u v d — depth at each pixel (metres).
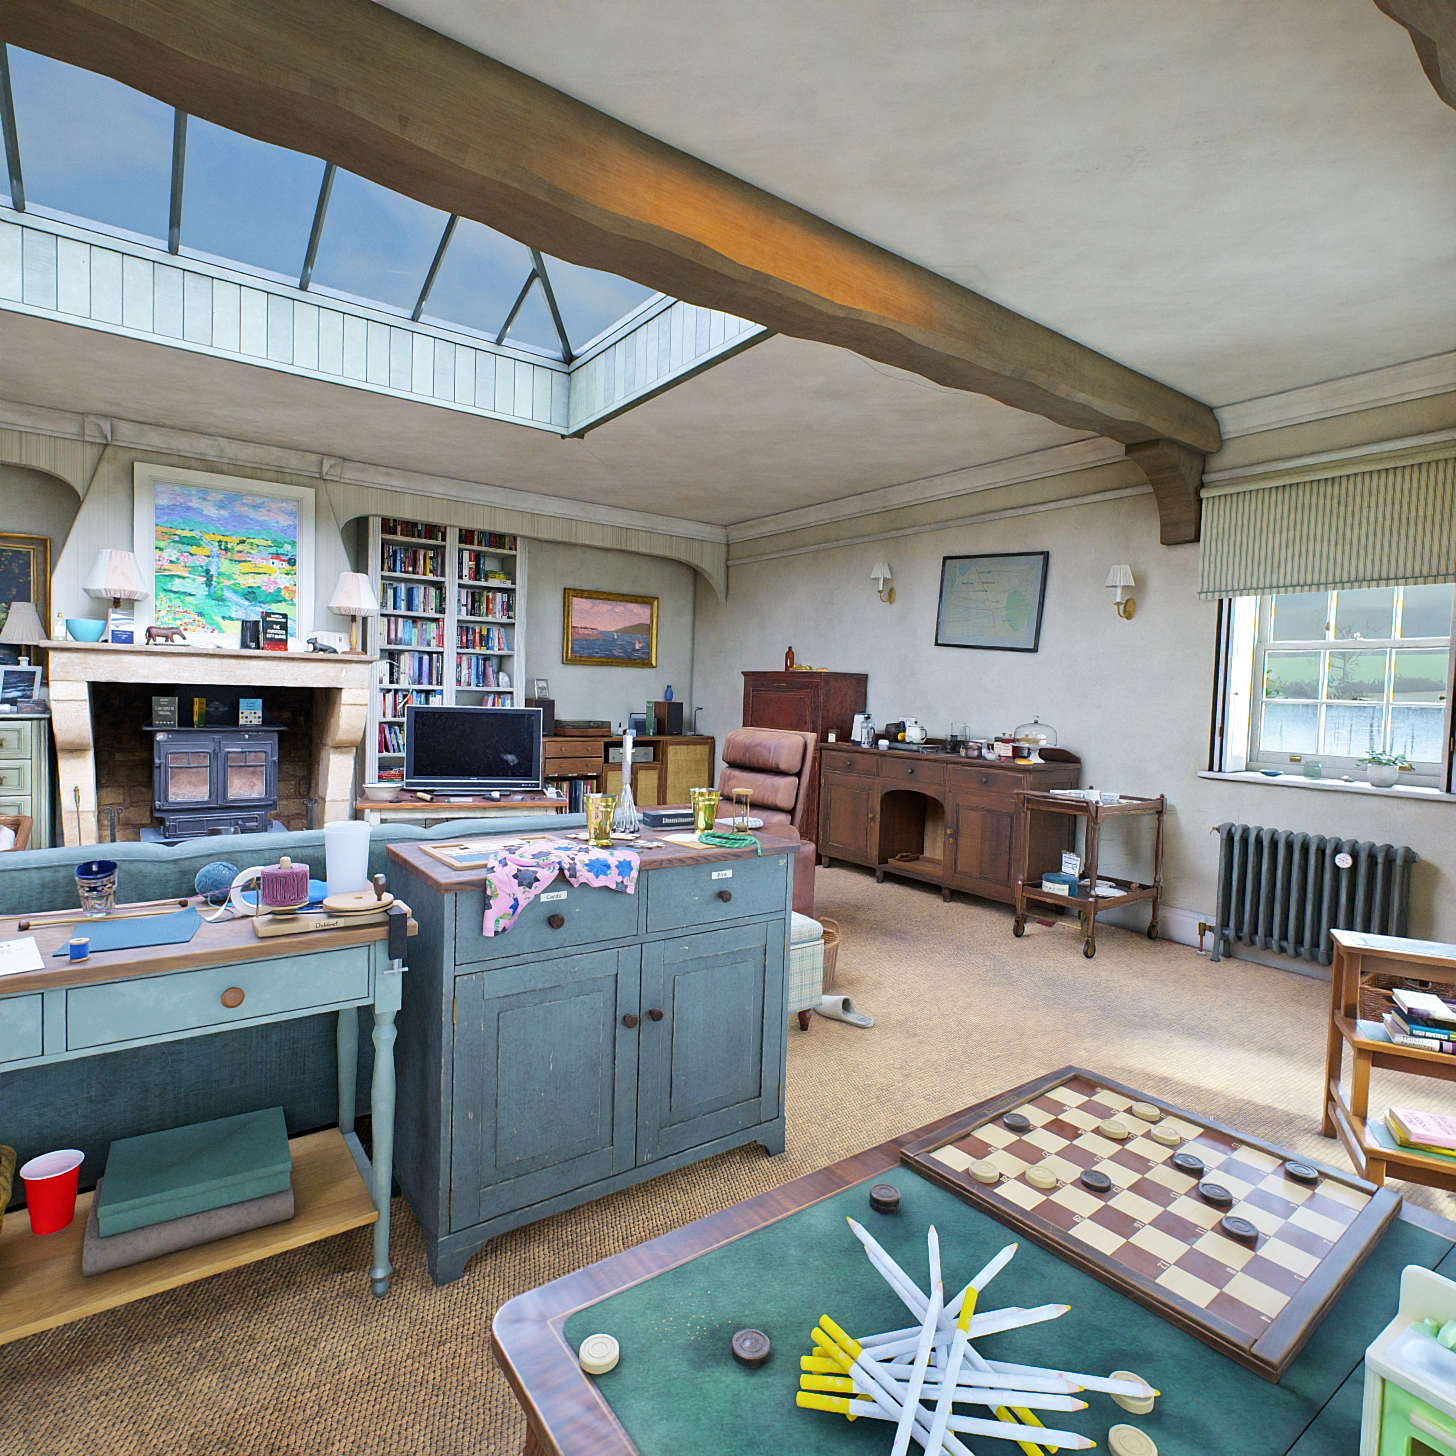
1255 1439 0.581
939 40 1.844
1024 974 3.719
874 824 5.423
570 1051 1.838
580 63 1.947
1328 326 3.162
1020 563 5.071
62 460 4.786
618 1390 0.604
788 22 1.808
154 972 1.378
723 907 2.061
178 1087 1.835
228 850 1.873
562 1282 0.712
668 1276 0.723
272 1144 1.643
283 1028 1.952
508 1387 1.452
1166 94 1.986
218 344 3.731
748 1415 0.587
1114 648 4.600
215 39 1.632
